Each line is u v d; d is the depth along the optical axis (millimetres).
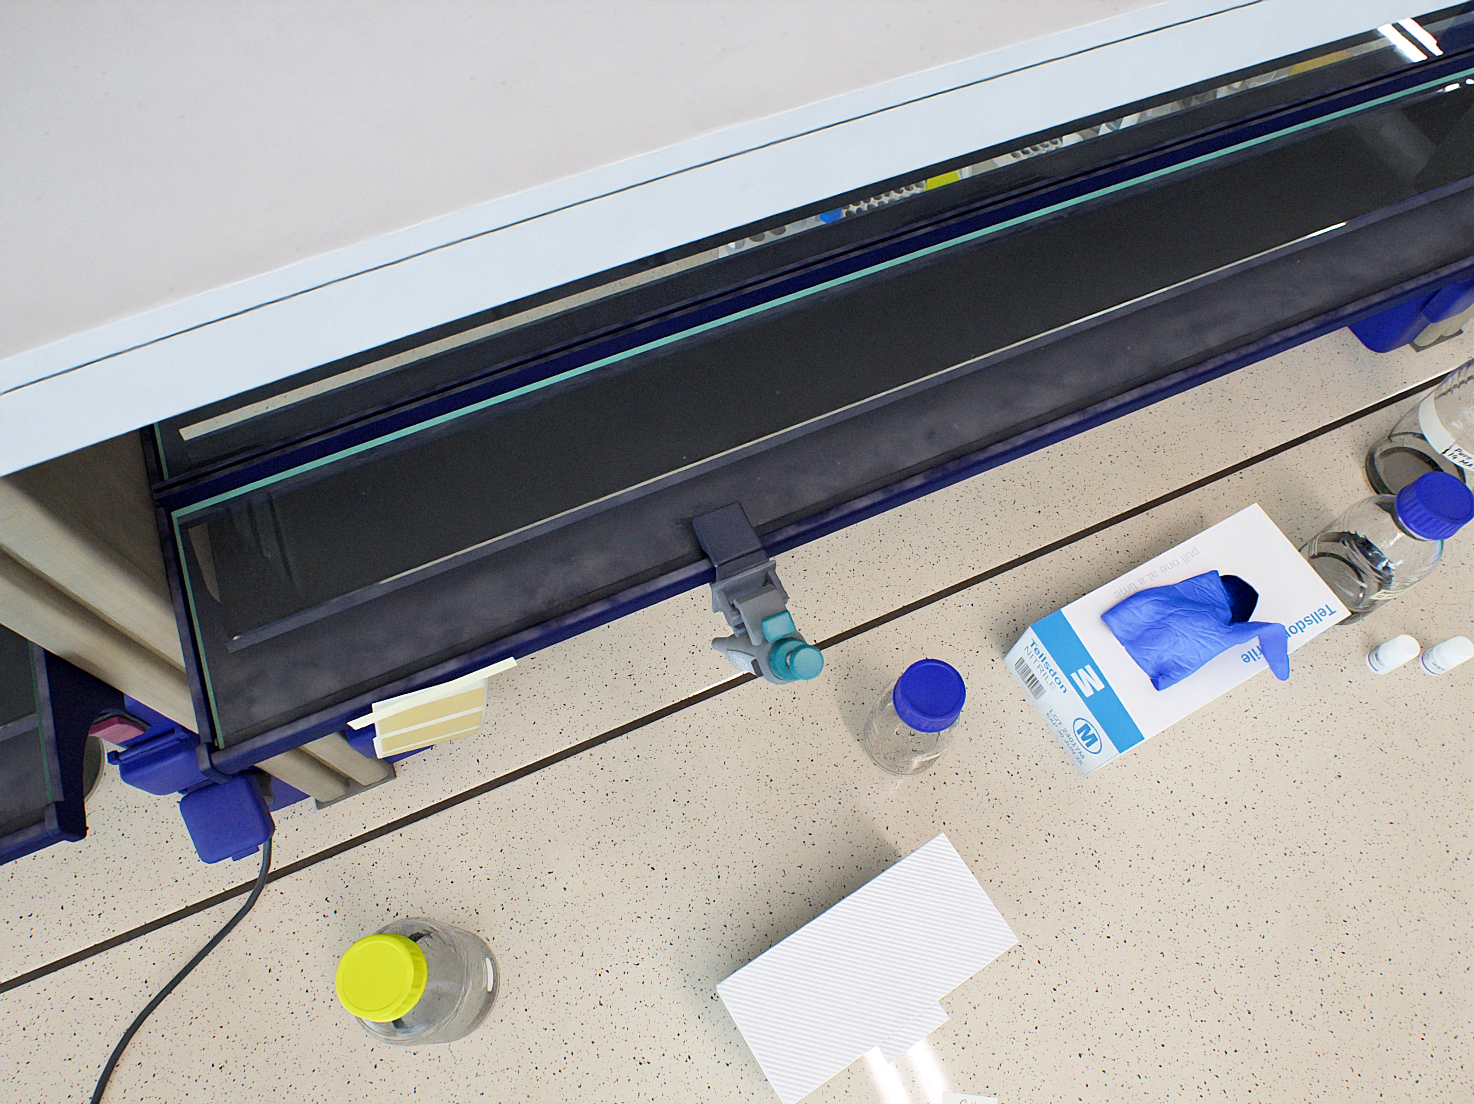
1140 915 784
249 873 795
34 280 241
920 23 287
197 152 261
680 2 290
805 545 935
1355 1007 752
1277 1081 729
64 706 480
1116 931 779
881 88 264
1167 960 769
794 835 813
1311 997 756
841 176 288
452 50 280
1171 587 815
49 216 251
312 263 234
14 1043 734
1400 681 875
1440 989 757
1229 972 764
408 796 825
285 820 815
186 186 255
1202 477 973
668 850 806
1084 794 829
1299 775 836
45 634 463
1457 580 922
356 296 249
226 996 752
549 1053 737
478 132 264
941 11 289
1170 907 787
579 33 284
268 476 529
